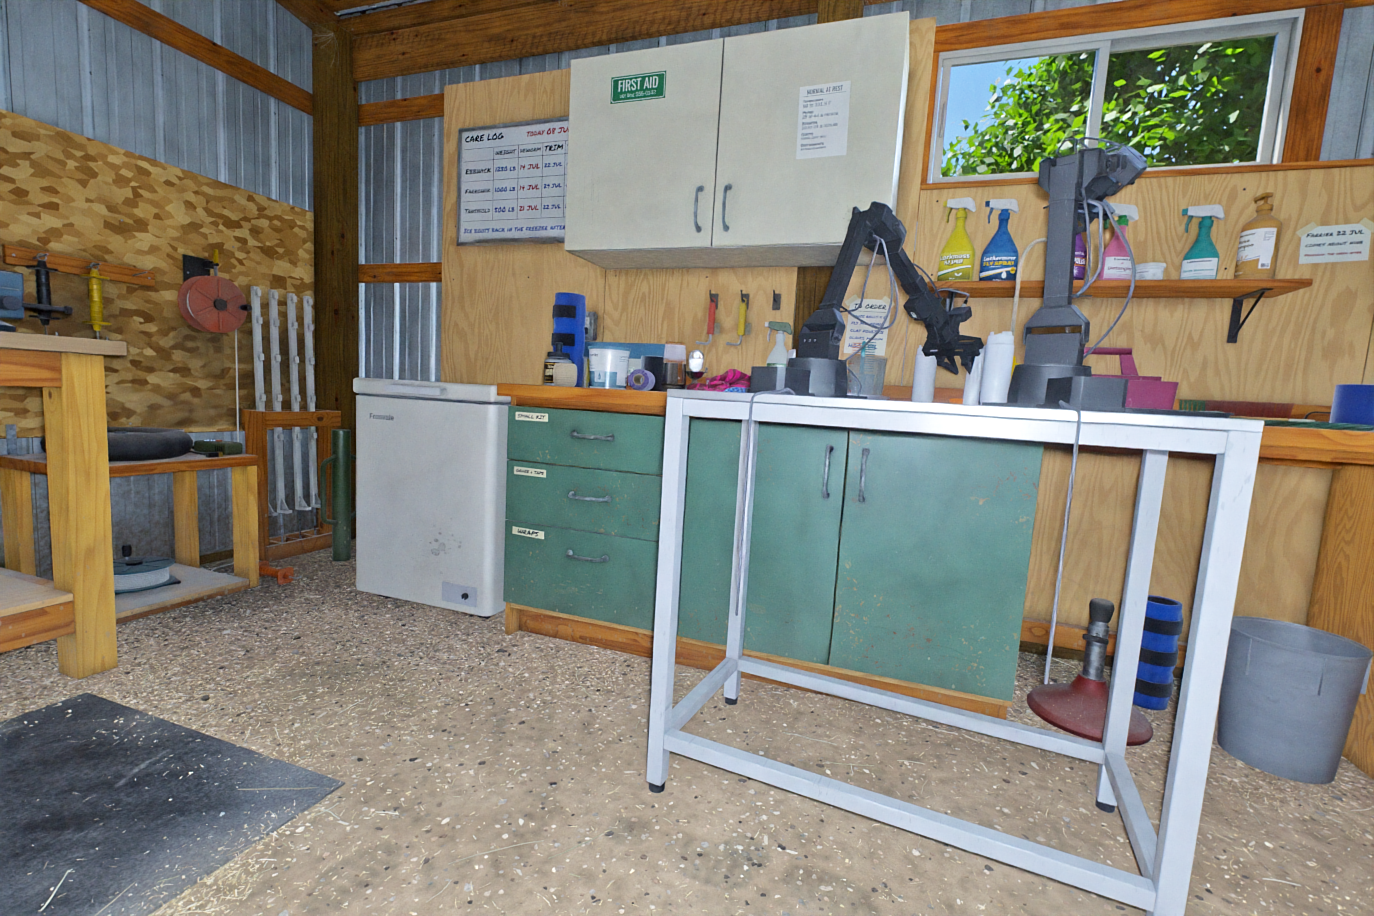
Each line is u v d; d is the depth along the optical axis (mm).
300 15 2847
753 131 1932
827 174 1867
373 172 3076
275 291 2792
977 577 1559
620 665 1918
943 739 1594
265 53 2753
